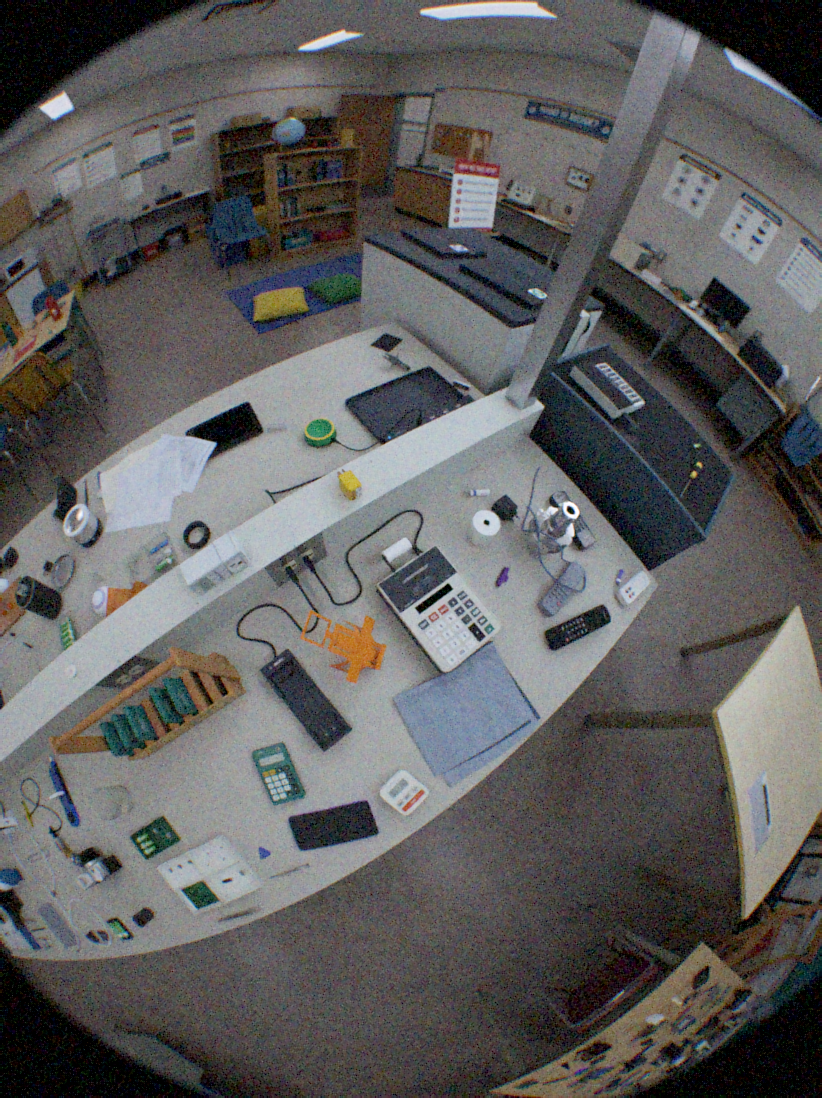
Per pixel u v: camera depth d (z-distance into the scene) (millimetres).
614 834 1145
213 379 1900
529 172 2450
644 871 993
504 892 1015
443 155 2920
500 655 697
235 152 2346
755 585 1833
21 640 516
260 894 428
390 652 673
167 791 485
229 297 2326
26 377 934
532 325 864
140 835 422
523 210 2460
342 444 839
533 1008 644
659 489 744
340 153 2027
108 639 483
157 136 1385
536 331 642
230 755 546
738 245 1451
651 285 2047
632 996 585
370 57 1514
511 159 2436
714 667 1542
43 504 1397
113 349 1989
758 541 2016
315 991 664
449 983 759
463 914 957
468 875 1046
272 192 1992
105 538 670
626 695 1436
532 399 806
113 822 417
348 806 534
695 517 725
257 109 1828
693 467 803
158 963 522
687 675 1507
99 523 666
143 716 480
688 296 2186
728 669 1546
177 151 1807
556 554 808
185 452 783
